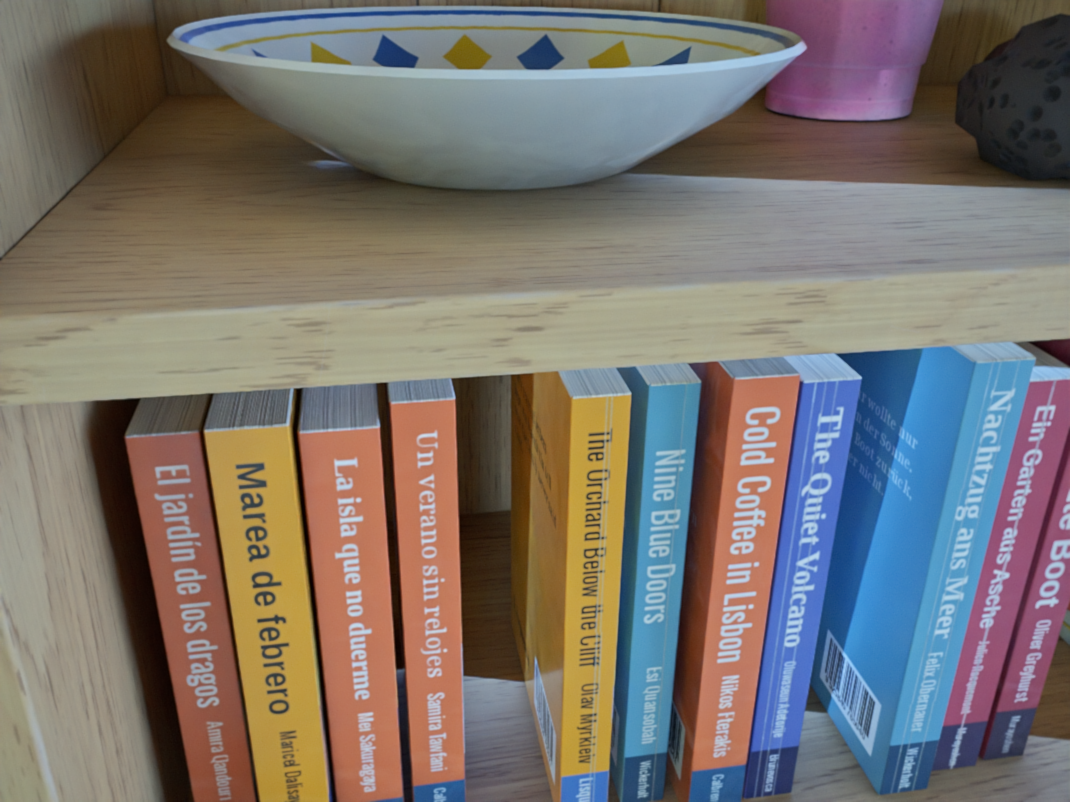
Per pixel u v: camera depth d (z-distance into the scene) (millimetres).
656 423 310
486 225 261
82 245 239
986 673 382
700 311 223
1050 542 361
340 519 300
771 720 370
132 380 206
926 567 343
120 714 305
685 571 355
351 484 296
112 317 199
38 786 242
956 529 337
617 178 312
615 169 297
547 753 391
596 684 347
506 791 389
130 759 313
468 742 412
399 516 308
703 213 274
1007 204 286
